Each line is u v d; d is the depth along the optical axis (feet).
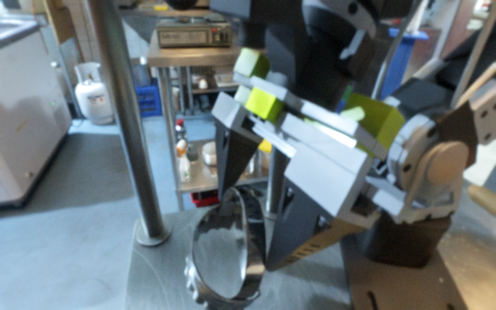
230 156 0.749
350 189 0.396
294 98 0.527
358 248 1.085
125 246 4.681
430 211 0.897
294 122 0.519
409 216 0.390
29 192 5.276
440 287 0.961
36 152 5.674
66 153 6.894
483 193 1.261
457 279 1.031
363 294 0.929
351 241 1.113
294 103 0.529
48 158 6.106
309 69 0.530
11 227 4.919
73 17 8.353
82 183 5.978
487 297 0.976
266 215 1.250
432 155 0.756
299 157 0.489
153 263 1.036
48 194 5.654
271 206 1.245
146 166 0.957
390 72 5.809
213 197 5.404
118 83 0.780
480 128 0.740
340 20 0.506
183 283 0.975
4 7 6.725
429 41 6.438
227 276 1.004
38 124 5.862
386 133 0.479
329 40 0.520
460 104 0.691
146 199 1.016
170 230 1.157
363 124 0.492
